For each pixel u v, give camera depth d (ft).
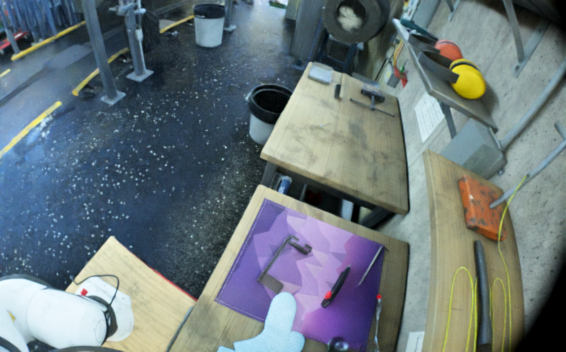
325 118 3.309
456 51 1.645
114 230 4.435
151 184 5.377
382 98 3.826
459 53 1.640
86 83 7.309
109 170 5.443
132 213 4.790
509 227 0.848
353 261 1.919
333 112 3.438
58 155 5.454
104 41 10.524
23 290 0.747
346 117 3.400
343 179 2.588
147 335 1.590
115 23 12.452
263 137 6.364
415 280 1.680
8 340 0.397
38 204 4.360
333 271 1.847
